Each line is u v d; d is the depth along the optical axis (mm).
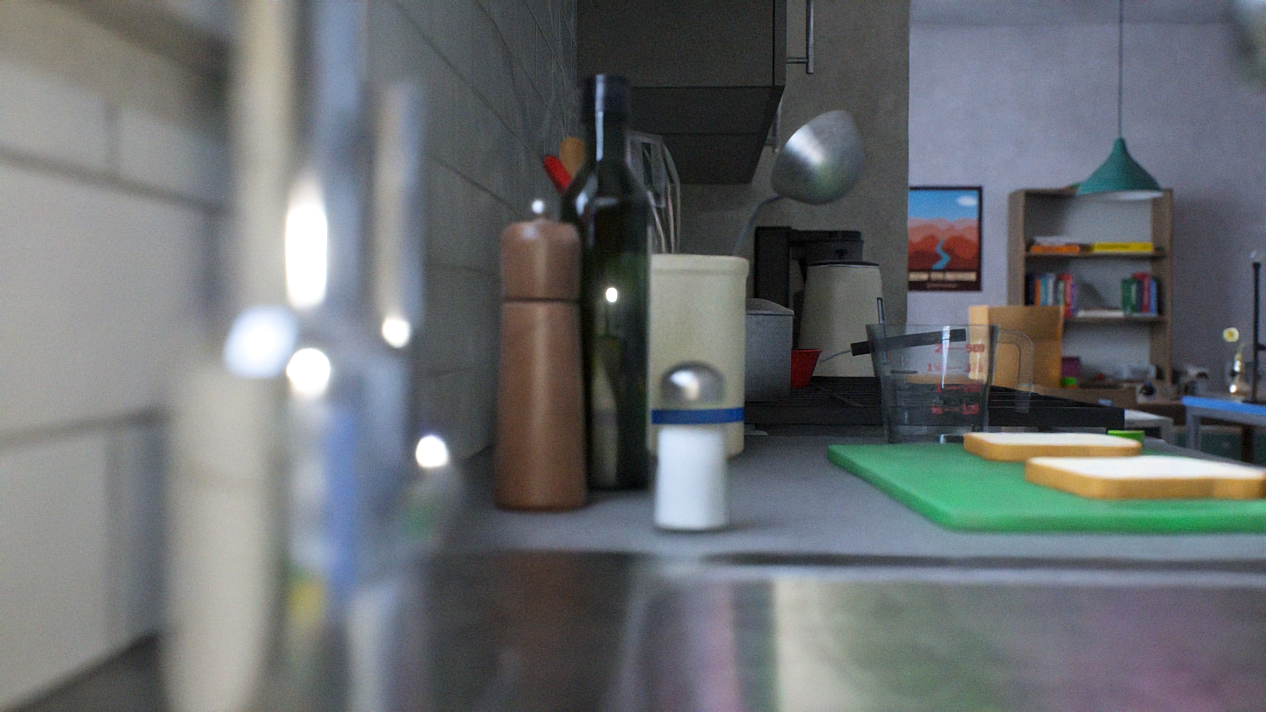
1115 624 505
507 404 693
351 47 234
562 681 349
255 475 217
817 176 928
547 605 446
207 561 220
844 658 510
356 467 222
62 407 350
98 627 372
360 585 223
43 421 340
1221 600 503
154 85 428
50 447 344
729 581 509
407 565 232
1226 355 6763
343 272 233
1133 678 503
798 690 510
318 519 219
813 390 1646
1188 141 6755
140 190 398
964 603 508
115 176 381
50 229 343
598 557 540
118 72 401
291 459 217
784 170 937
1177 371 6723
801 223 3000
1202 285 6763
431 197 833
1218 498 677
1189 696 502
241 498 217
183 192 431
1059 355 5125
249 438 217
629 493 773
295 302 229
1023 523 623
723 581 508
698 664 499
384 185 313
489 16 1058
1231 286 6755
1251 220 6744
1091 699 504
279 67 228
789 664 511
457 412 927
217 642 219
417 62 789
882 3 2981
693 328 957
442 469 289
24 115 329
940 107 6824
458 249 927
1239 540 608
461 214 938
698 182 2971
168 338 420
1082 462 746
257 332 223
